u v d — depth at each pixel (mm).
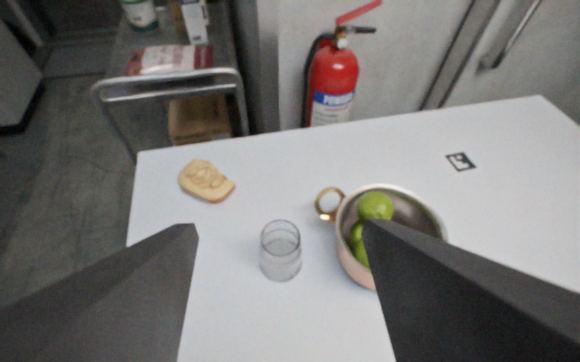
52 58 2594
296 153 691
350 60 781
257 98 1207
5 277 1403
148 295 61
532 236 564
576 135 741
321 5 793
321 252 538
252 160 676
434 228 482
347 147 705
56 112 2152
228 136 1608
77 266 1440
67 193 1708
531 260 534
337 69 774
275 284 501
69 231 1557
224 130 1568
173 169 657
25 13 2536
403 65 1013
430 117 777
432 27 922
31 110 2121
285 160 677
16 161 1855
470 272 54
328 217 501
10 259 1458
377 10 838
